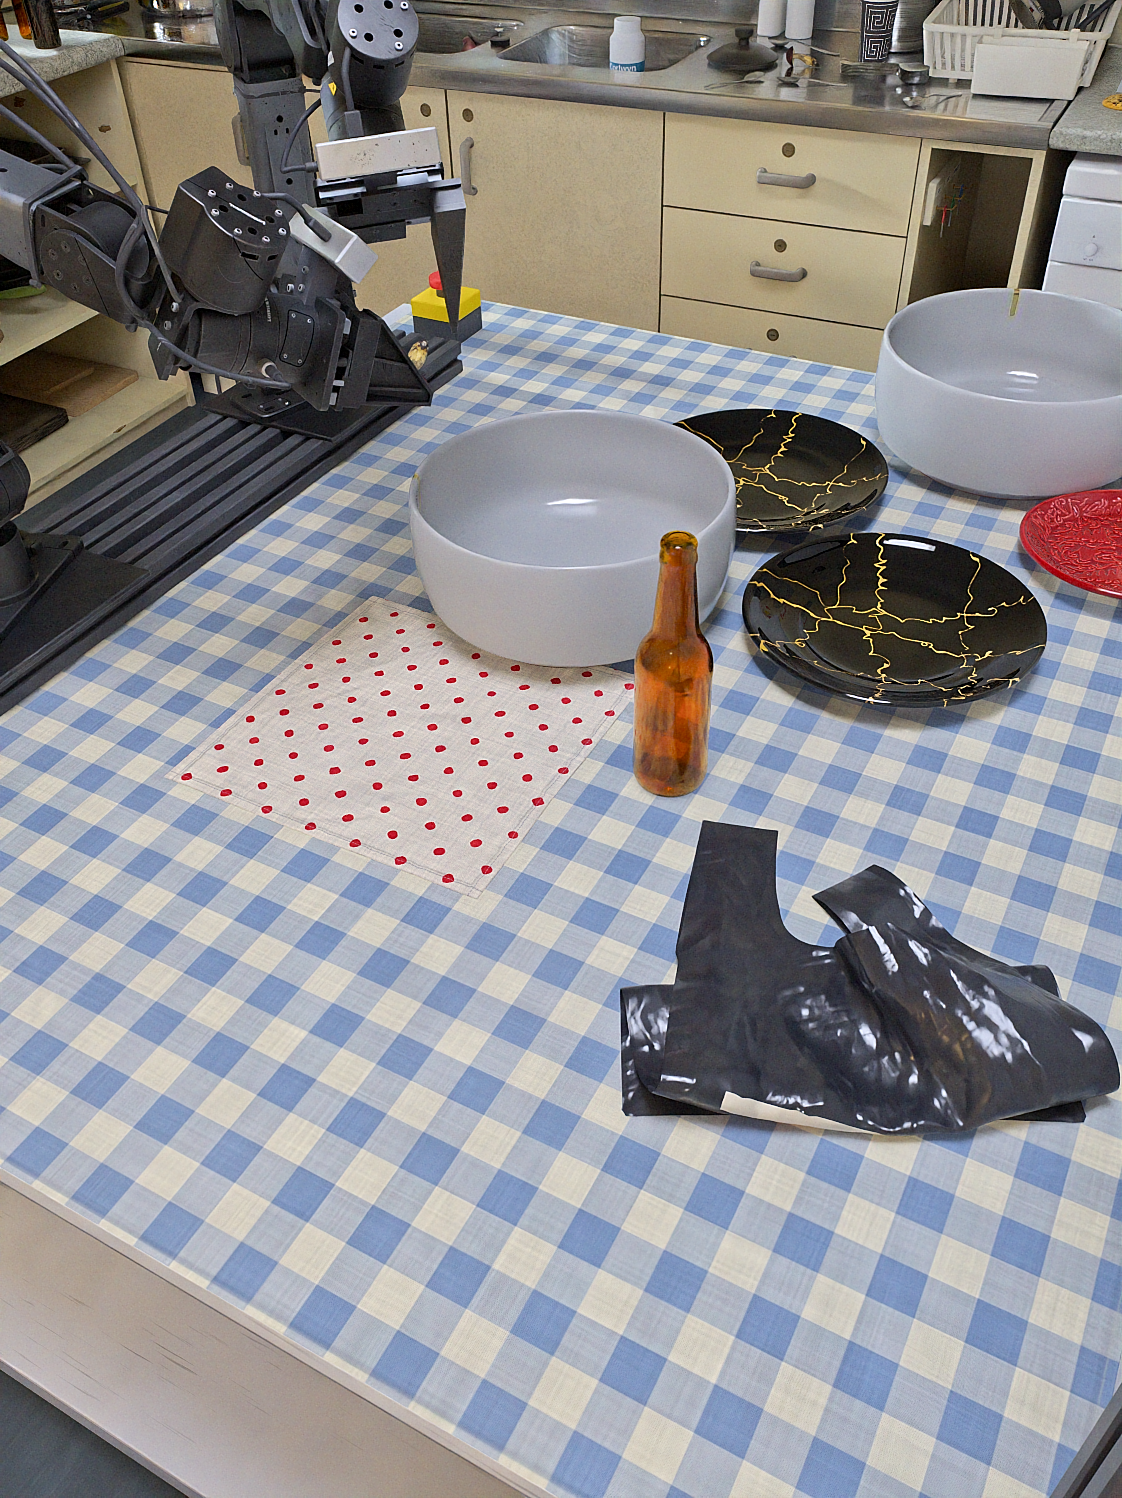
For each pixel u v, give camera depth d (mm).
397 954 895
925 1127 761
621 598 1046
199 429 1431
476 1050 831
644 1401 662
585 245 2677
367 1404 1244
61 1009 868
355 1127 791
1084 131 2117
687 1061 774
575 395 1557
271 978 882
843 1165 761
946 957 799
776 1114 764
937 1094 778
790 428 1428
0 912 937
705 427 1431
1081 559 1220
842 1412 655
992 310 1455
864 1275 709
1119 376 1412
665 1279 711
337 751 1062
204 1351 1288
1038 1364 670
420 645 1172
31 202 853
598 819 992
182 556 1267
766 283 2546
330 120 992
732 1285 707
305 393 945
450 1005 860
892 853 954
